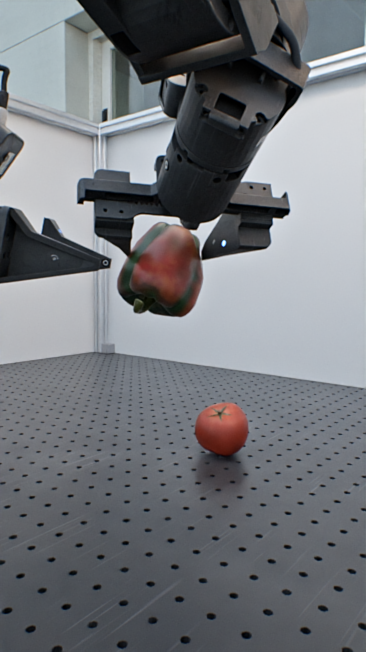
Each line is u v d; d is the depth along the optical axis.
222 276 1.144
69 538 0.384
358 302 0.948
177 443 0.614
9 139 0.418
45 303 1.266
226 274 1.136
